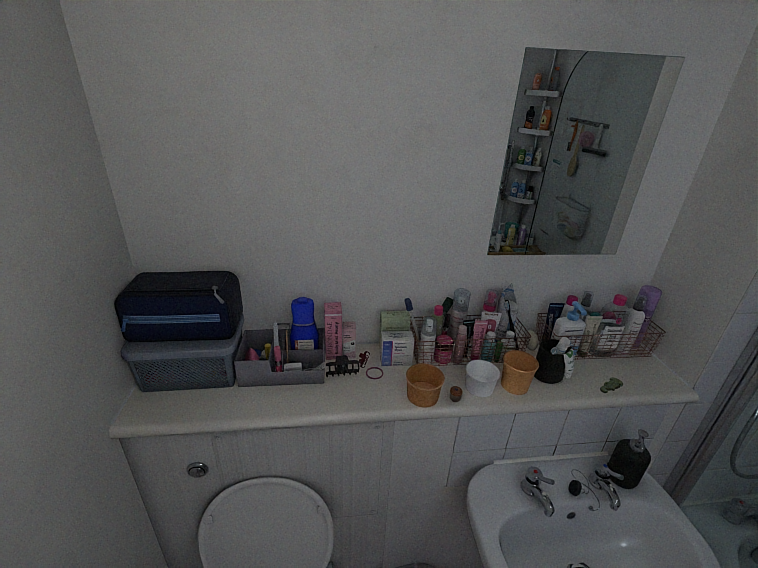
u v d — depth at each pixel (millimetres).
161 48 802
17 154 641
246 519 1076
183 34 795
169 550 1152
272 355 1052
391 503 1173
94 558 828
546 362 1056
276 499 1071
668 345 1172
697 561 934
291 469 1052
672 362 1159
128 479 971
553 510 981
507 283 1171
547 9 851
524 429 1077
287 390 1020
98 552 843
